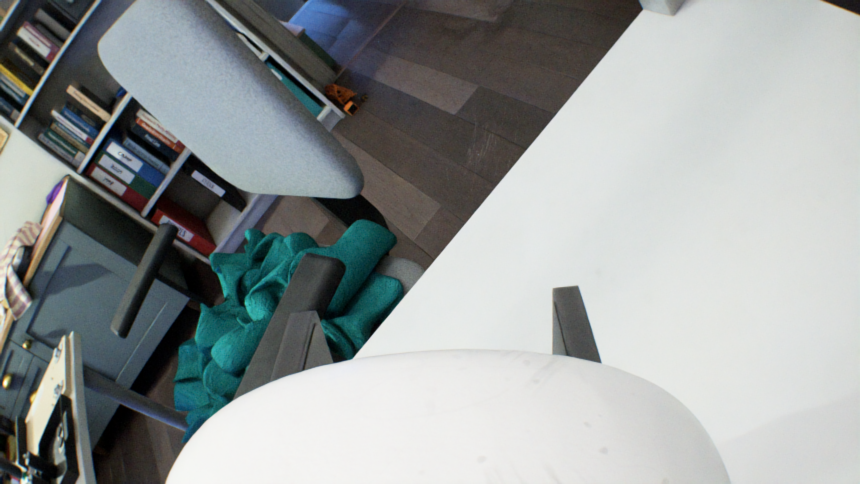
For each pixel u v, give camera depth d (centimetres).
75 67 184.0
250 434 5.5
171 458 187.9
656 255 35.4
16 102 161.7
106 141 185.2
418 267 88.2
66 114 170.7
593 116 44.5
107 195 188.3
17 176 188.8
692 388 29.8
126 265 189.9
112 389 111.1
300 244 97.0
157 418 119.9
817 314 26.6
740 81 36.9
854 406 22.6
